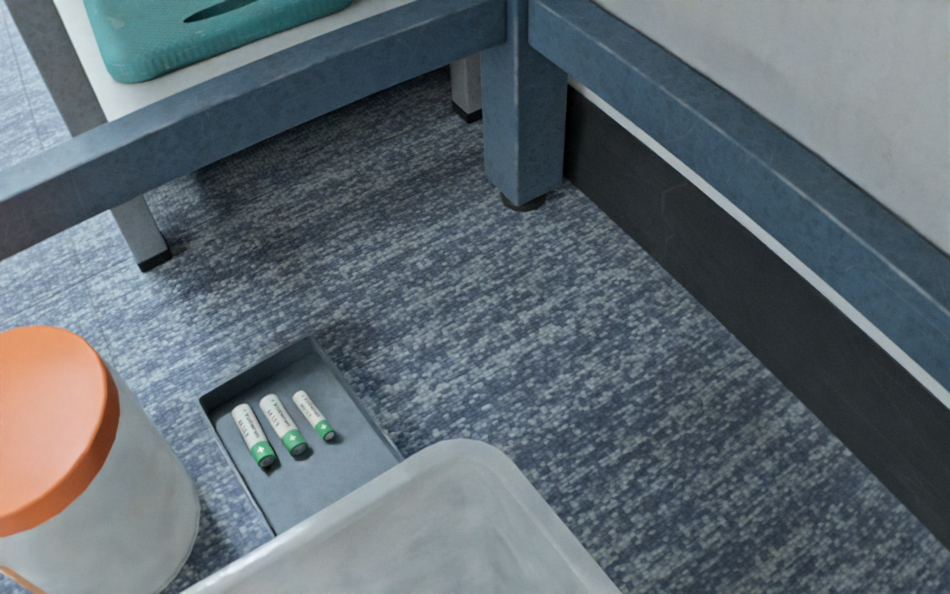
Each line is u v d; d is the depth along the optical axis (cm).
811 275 46.7
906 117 35.2
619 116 57.4
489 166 64.8
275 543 48.4
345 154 72.4
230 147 45.6
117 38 63.7
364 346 58.1
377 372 56.6
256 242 65.6
